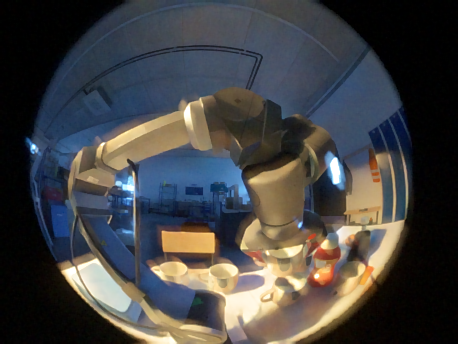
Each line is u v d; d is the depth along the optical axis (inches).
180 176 242.15
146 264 33.73
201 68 66.91
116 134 138.58
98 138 133.82
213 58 58.23
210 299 2.71
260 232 4.55
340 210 62.28
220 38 40.90
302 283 4.49
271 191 2.81
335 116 62.79
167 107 107.85
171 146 4.74
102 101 57.36
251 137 3.20
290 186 2.67
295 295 3.15
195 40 41.12
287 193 2.73
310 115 91.98
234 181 254.53
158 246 60.33
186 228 77.34
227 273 10.13
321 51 26.93
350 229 10.94
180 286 3.15
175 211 215.73
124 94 72.51
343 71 29.84
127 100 81.89
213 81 81.01
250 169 3.83
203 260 51.35
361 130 35.70
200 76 74.87
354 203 42.27
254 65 58.41
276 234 3.56
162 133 3.77
